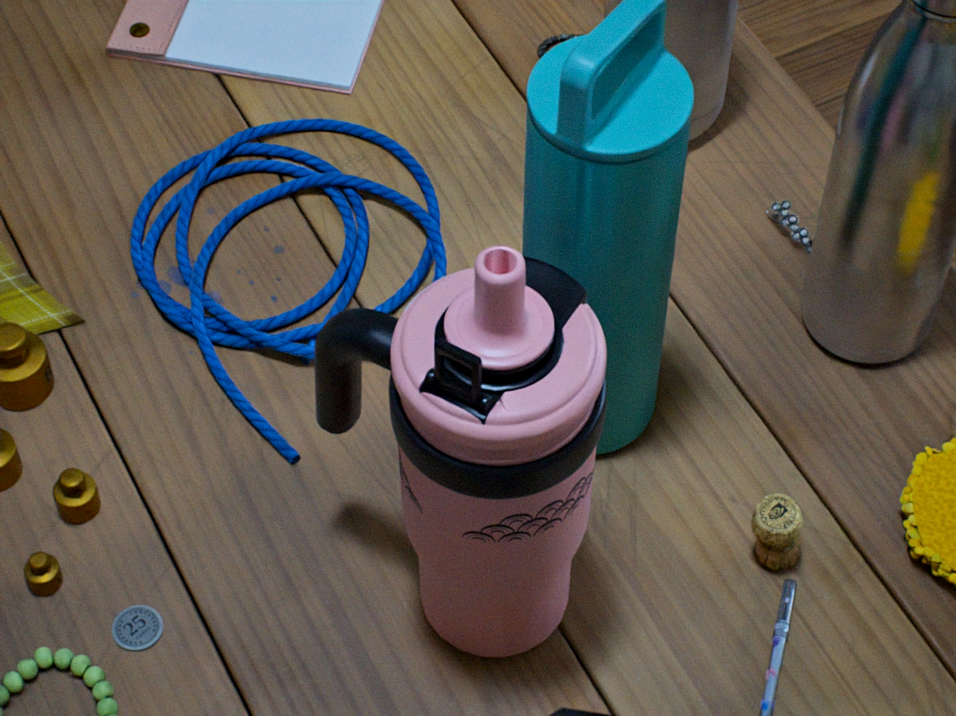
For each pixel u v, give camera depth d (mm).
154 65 1171
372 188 1098
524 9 1199
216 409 1022
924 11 861
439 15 1196
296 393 1028
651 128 828
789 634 944
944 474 975
